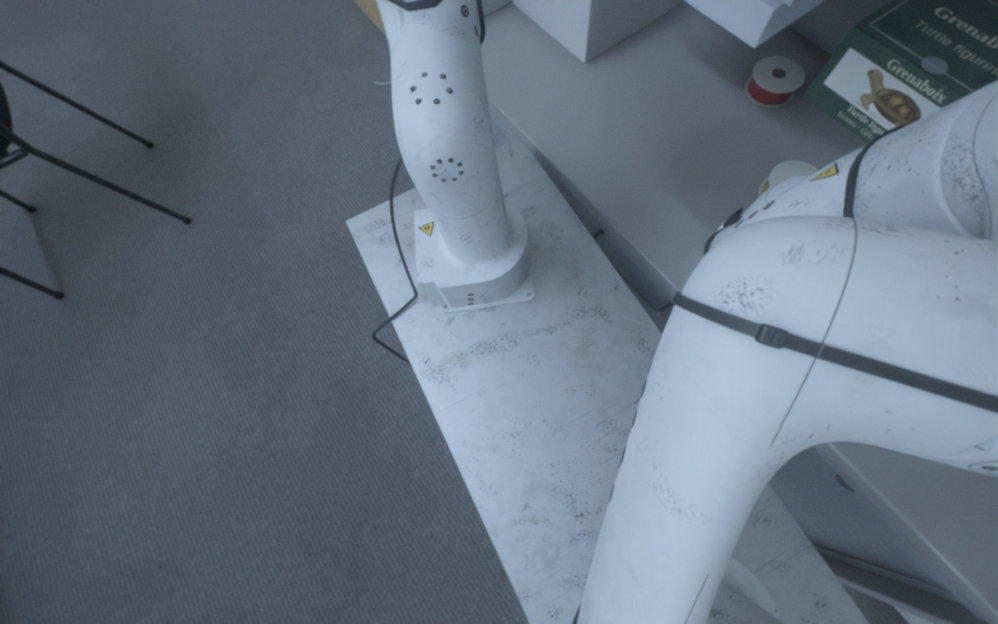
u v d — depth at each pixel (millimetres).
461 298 500
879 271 116
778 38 702
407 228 582
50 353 1353
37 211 1568
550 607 414
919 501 452
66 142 1684
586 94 689
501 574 1045
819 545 723
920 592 529
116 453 1222
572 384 490
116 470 1205
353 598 1049
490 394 493
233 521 1133
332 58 1746
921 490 456
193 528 1134
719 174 616
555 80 705
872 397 118
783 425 123
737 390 125
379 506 1120
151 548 1124
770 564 414
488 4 756
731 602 289
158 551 1120
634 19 704
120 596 1089
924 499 453
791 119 642
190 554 1112
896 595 549
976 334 109
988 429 115
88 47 1885
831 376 117
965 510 446
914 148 185
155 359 1319
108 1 1995
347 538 1098
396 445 1173
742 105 658
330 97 1667
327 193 1500
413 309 538
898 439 128
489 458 468
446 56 300
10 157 1082
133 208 1540
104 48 1874
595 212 624
